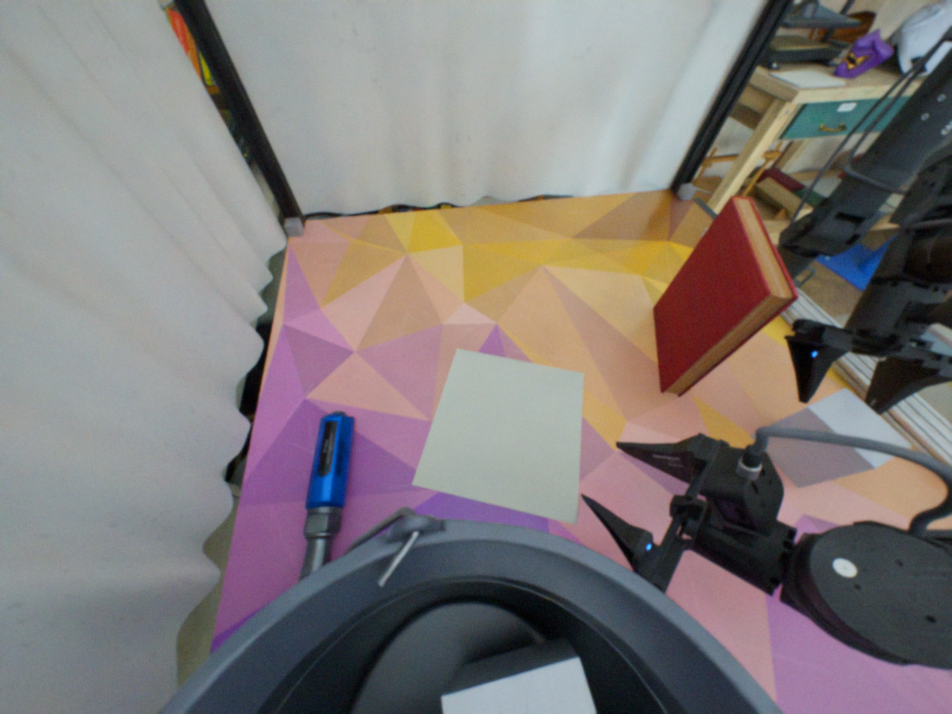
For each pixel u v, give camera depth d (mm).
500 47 567
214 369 432
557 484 406
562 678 201
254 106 560
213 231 476
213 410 375
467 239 690
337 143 619
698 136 732
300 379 482
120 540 274
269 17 481
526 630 323
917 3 1542
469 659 309
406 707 290
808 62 1330
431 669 305
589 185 783
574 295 602
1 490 201
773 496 219
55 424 235
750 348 542
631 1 540
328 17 489
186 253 384
